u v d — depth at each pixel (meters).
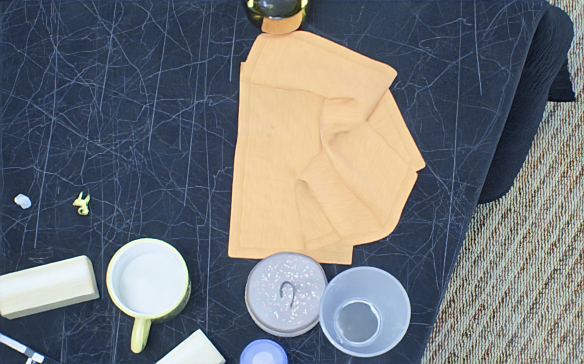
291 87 1.841
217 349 1.810
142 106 1.852
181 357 1.749
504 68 1.857
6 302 1.757
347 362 1.807
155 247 1.764
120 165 1.842
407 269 1.822
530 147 2.367
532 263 2.570
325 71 1.844
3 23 1.865
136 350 1.735
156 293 1.812
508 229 2.578
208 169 1.841
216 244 1.828
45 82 1.856
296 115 1.849
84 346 1.810
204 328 1.814
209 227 1.831
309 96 1.852
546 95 2.190
